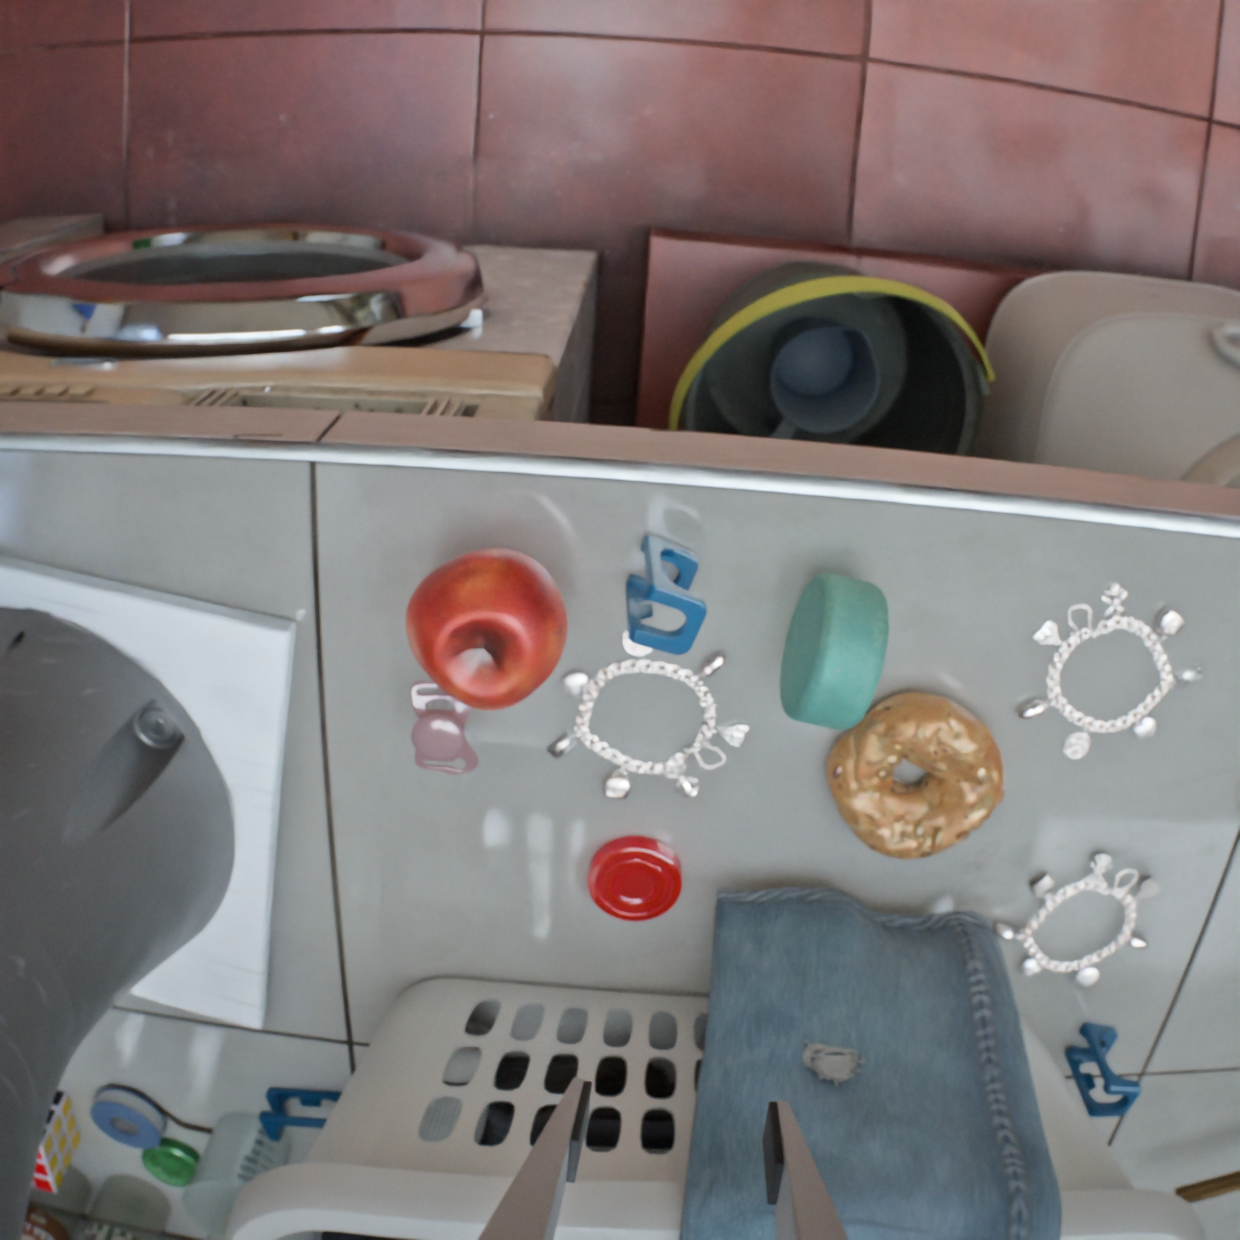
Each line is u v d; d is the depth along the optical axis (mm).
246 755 625
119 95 1347
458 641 534
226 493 579
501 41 1323
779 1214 239
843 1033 562
